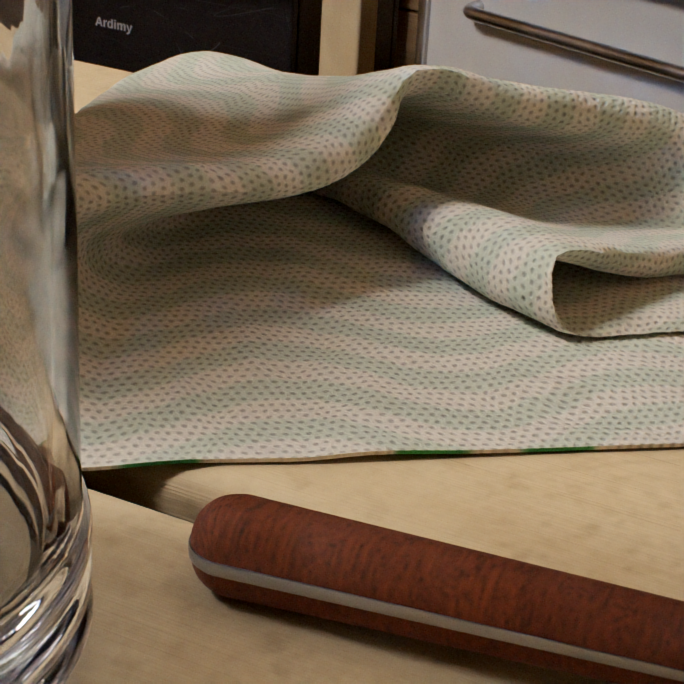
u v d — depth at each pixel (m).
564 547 0.274
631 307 0.348
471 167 0.398
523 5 1.370
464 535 0.275
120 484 0.295
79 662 0.240
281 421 0.304
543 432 0.305
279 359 0.323
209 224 0.374
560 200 0.391
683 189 0.387
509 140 0.393
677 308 0.350
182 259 0.357
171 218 0.370
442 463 0.296
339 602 0.243
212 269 0.354
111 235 0.342
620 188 0.392
